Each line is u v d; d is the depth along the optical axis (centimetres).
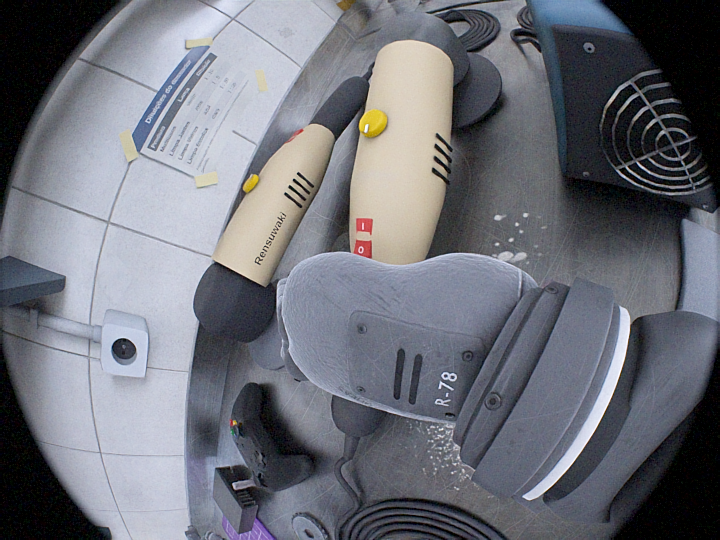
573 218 15.3
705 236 5.8
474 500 14.1
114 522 16.6
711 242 5.3
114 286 25.0
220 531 34.6
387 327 7.1
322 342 8.6
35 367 13.0
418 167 15.7
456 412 6.9
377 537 17.2
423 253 17.7
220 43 26.5
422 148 15.6
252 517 27.3
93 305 22.4
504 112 20.5
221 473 31.4
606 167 11.1
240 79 31.6
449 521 13.9
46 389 14.1
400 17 15.5
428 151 15.7
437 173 16.2
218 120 31.5
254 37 30.2
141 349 24.6
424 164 15.8
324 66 41.5
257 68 33.4
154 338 30.7
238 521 25.6
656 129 5.4
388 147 15.8
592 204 14.3
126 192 24.2
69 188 16.8
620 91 5.5
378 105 16.2
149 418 29.5
